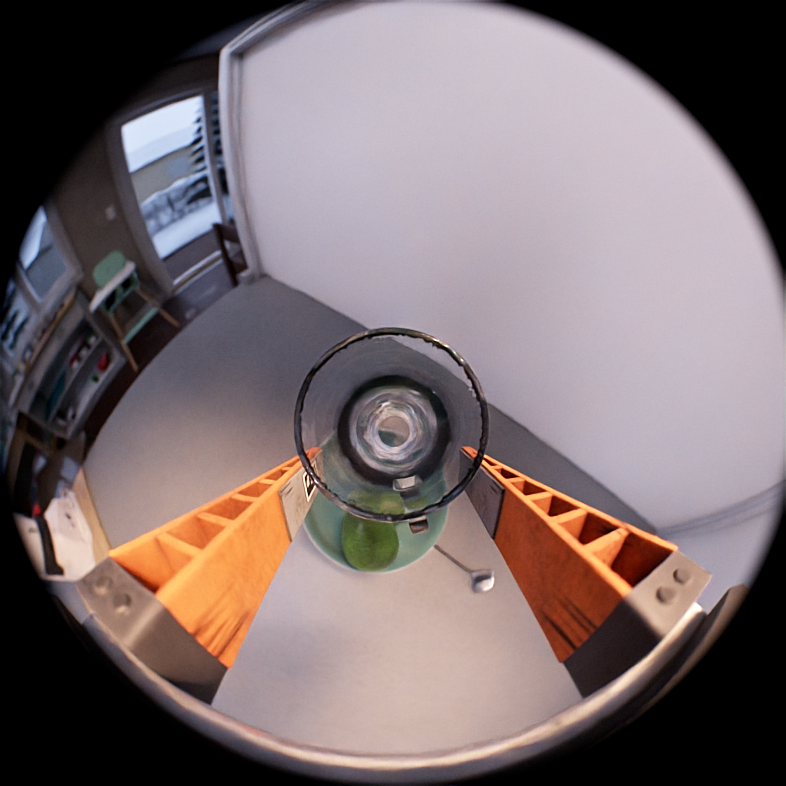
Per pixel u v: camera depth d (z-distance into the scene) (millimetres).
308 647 166
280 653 150
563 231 144
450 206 189
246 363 357
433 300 300
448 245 227
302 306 437
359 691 132
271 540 51
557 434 332
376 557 174
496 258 208
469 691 135
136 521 179
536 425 351
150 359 1183
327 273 372
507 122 89
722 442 93
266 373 354
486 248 206
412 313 339
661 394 163
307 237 326
